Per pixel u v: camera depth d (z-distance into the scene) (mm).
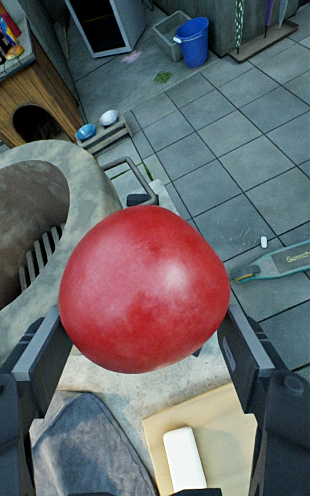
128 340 74
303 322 906
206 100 1632
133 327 73
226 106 1544
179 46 1868
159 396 348
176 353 81
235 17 1536
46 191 337
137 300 72
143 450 326
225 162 1350
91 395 366
